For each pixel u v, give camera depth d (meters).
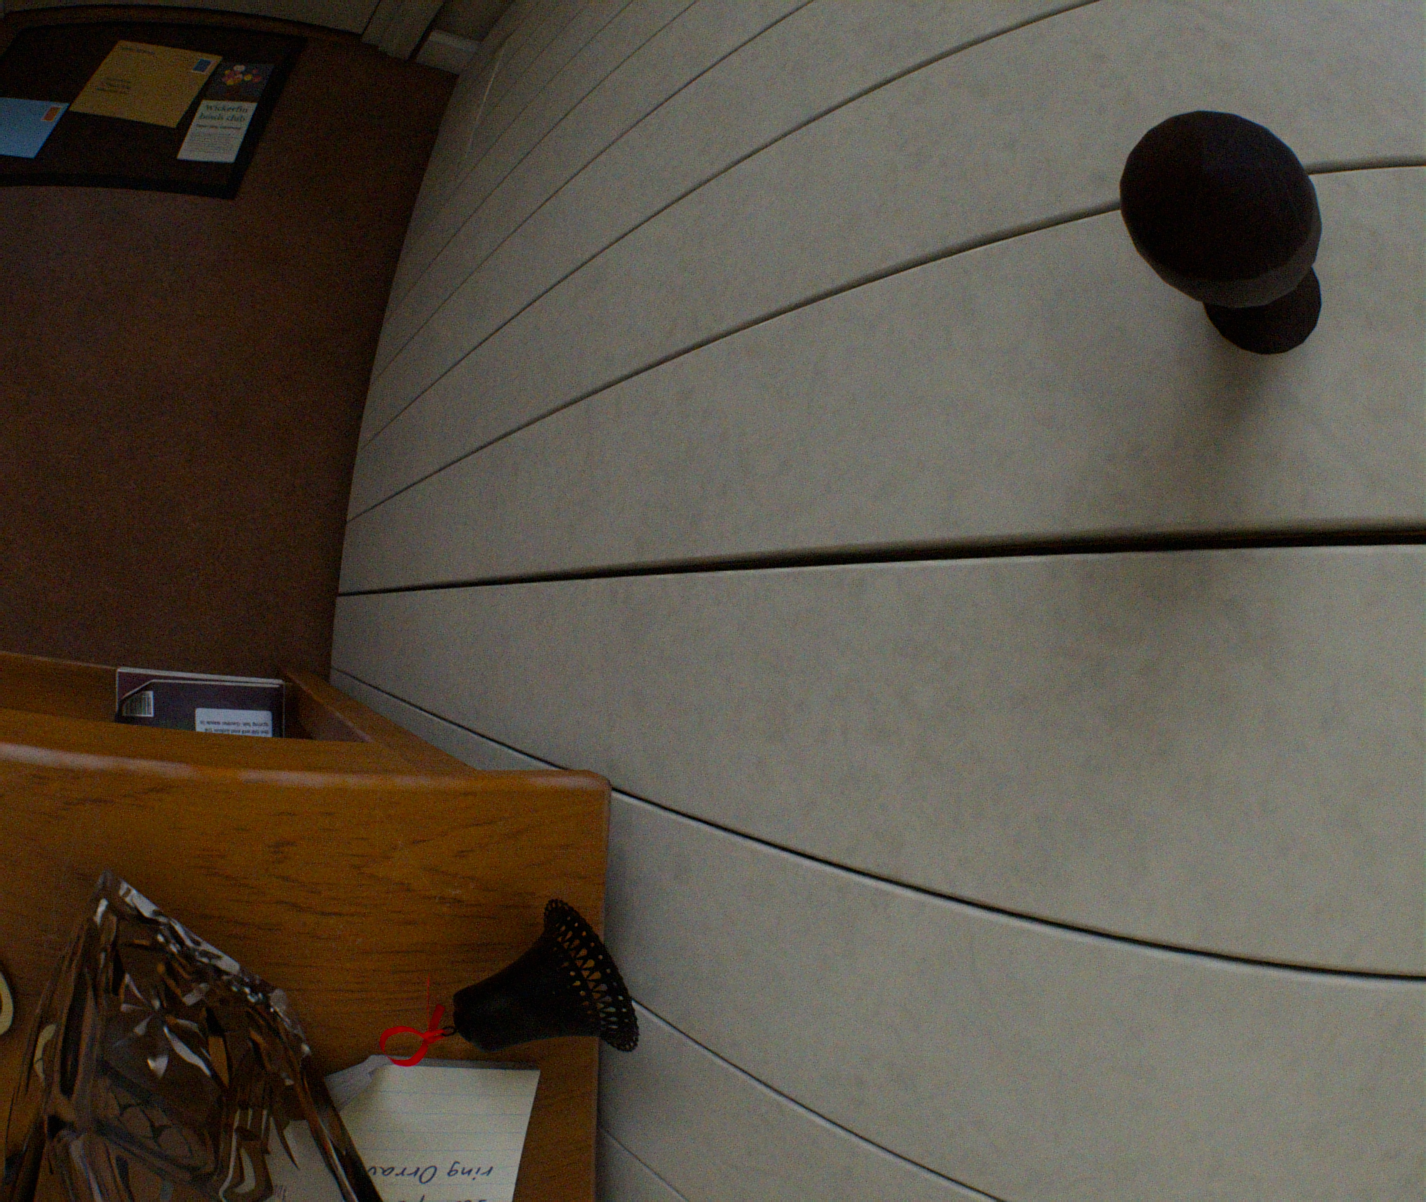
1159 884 0.139
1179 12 0.124
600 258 0.392
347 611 0.834
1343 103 0.089
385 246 0.928
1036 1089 0.150
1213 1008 0.118
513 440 0.454
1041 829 0.167
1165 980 0.131
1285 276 0.089
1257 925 0.115
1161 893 0.138
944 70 0.203
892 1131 0.182
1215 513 0.138
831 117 0.250
